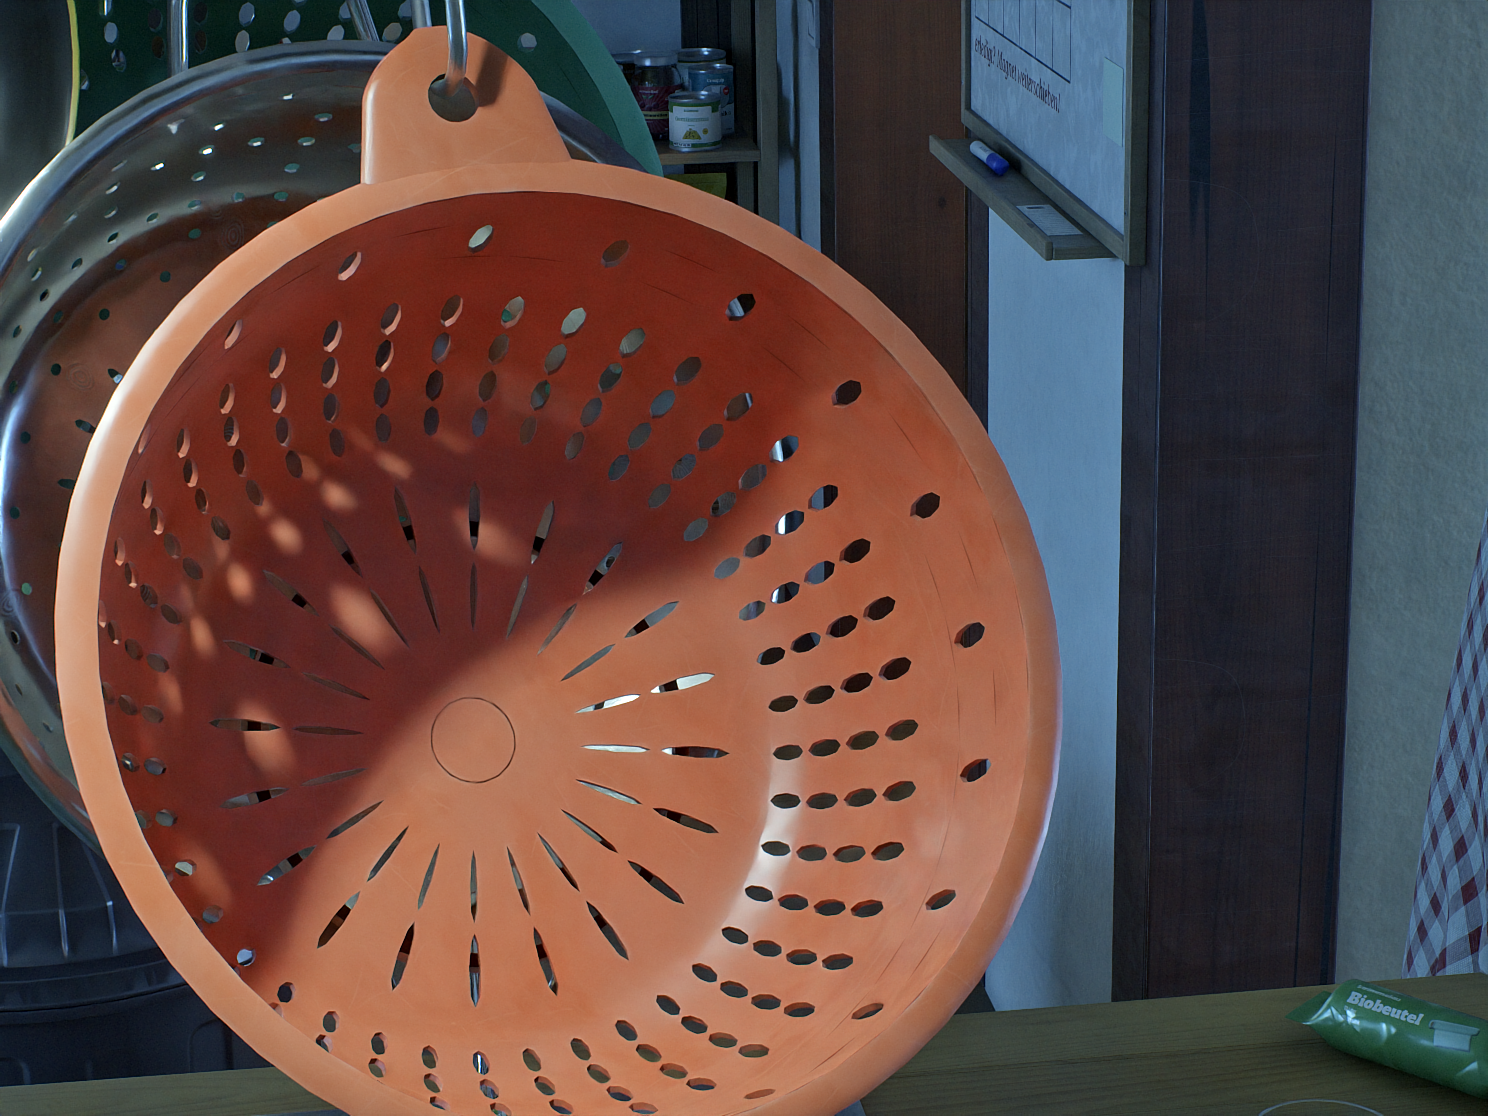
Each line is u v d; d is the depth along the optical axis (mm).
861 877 922
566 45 1069
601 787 940
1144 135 3135
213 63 910
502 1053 902
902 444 908
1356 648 3326
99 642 860
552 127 871
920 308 5081
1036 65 3545
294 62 919
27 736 875
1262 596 3239
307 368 908
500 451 952
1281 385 3175
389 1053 887
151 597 992
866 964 892
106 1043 2771
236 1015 777
